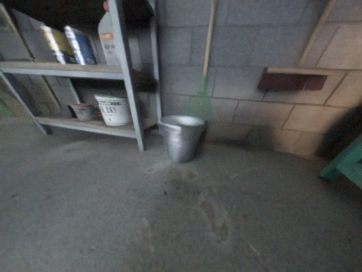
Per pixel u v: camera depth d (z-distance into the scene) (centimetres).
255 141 78.5
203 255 22.5
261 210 33.1
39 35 72.0
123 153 58.1
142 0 43.9
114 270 19.7
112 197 33.3
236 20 50.2
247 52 54.9
